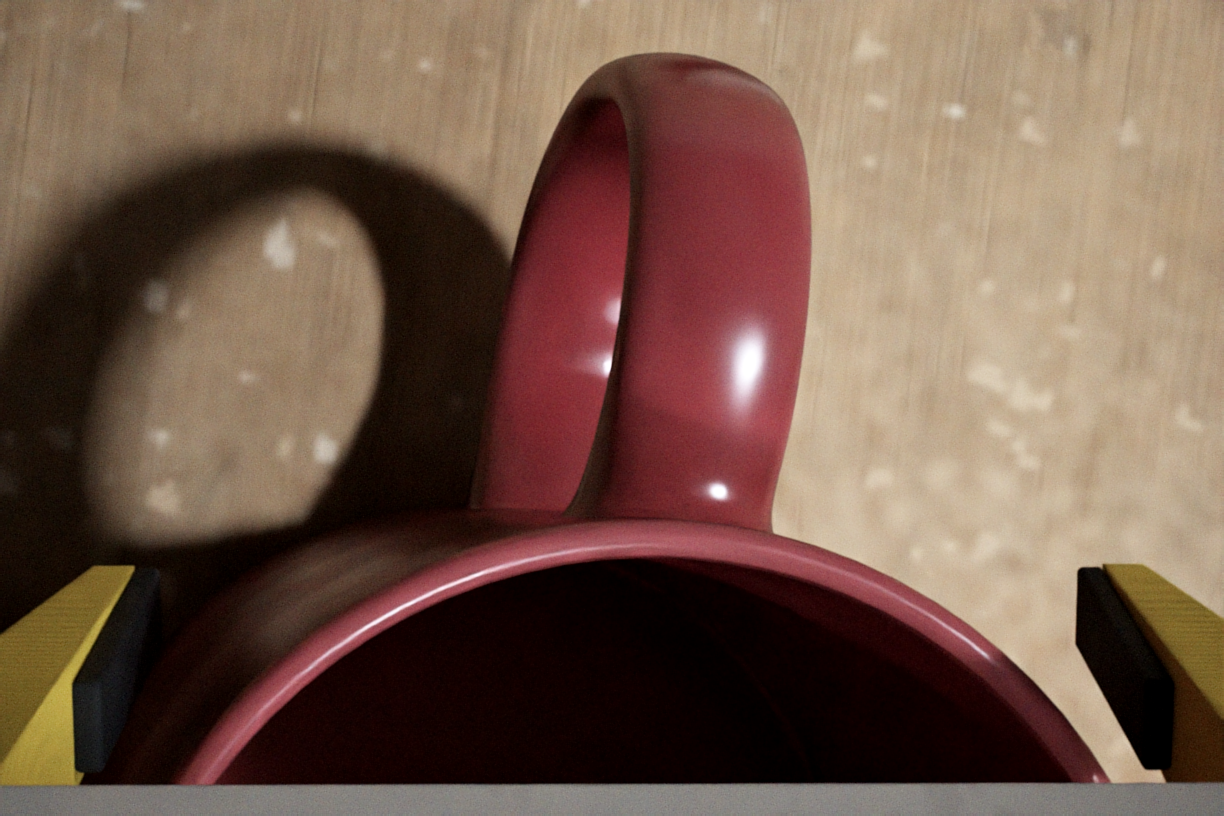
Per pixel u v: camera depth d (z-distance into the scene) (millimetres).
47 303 322
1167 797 128
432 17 329
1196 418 343
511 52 330
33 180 322
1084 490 340
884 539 336
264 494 325
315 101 327
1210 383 343
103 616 238
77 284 322
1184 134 343
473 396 329
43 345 322
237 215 325
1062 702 340
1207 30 343
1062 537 340
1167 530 342
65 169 322
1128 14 342
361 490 327
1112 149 341
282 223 326
